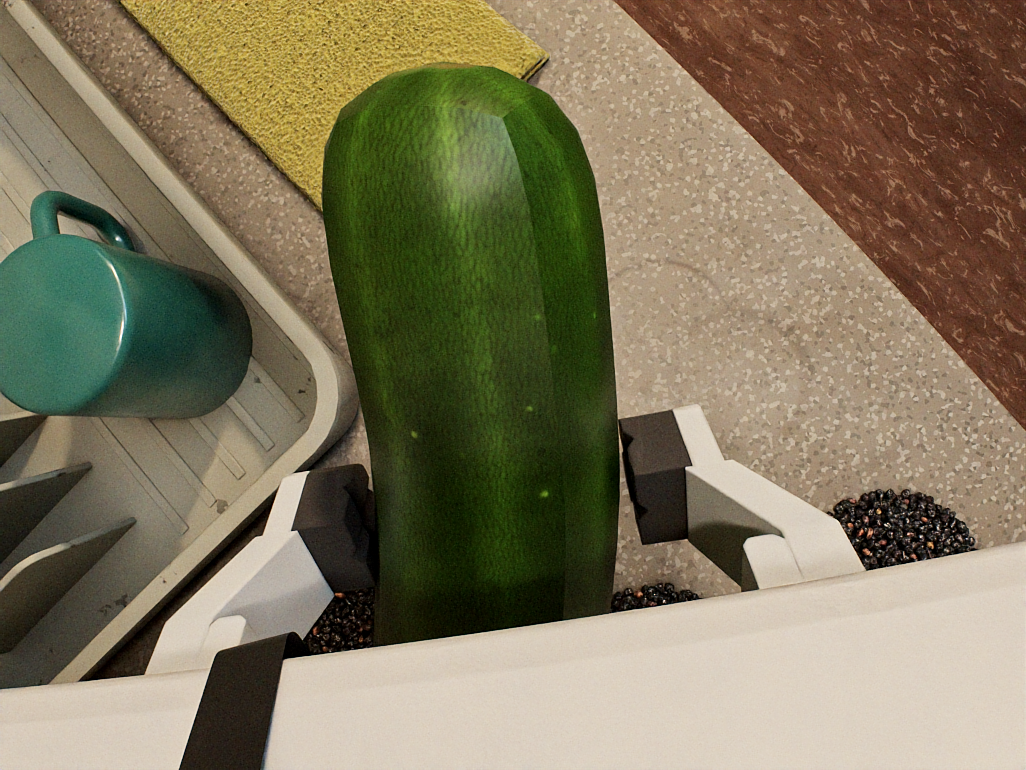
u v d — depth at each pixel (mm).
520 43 331
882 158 1191
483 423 90
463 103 75
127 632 286
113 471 349
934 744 58
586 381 93
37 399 251
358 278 84
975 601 68
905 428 320
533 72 338
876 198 1191
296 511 114
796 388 326
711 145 332
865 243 1192
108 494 349
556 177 80
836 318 324
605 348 97
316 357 278
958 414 317
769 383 327
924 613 69
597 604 113
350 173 79
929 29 1184
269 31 347
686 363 331
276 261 354
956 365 318
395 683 74
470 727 69
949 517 315
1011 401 1160
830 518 91
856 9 1199
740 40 1221
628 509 333
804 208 326
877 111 1193
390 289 82
